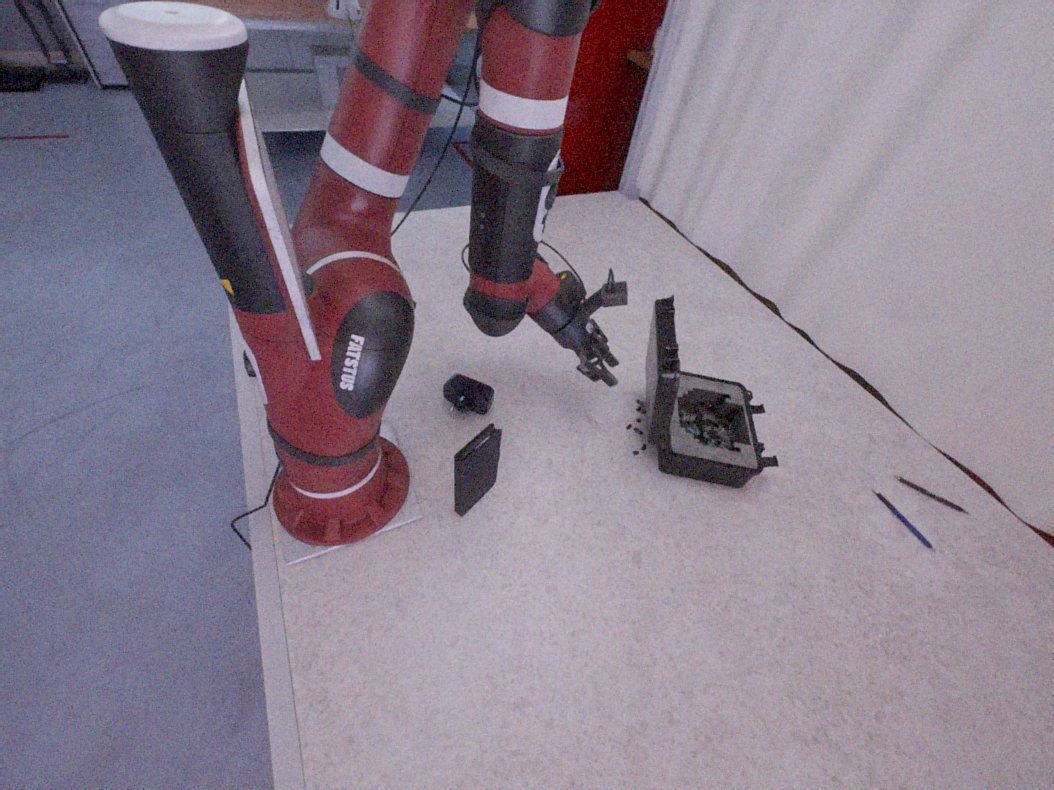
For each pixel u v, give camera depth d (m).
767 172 1.205
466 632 0.636
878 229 0.999
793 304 1.210
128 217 2.538
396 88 0.502
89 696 1.163
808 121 1.084
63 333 1.935
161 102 0.300
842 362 1.142
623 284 0.764
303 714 0.554
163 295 2.163
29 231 2.352
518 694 0.595
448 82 4.748
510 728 0.571
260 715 1.181
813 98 1.060
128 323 2.018
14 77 3.561
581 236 1.406
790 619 0.704
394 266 0.562
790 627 0.696
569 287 0.782
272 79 3.586
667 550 0.755
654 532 0.773
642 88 1.989
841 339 1.122
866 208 0.999
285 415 0.532
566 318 0.785
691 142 1.386
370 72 0.494
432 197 3.124
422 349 0.994
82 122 3.212
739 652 0.663
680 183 1.470
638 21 1.781
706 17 1.248
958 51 0.817
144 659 1.228
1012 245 0.821
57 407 1.699
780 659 0.664
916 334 0.992
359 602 0.645
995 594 0.776
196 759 1.110
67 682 1.176
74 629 1.253
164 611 1.308
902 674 0.671
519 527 0.749
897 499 0.884
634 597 0.697
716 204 1.355
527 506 0.776
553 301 0.765
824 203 1.093
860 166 1.011
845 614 0.721
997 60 0.773
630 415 0.942
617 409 0.949
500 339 1.047
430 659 0.609
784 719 0.614
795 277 1.214
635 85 1.966
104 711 1.148
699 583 0.724
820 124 1.060
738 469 0.798
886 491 0.894
